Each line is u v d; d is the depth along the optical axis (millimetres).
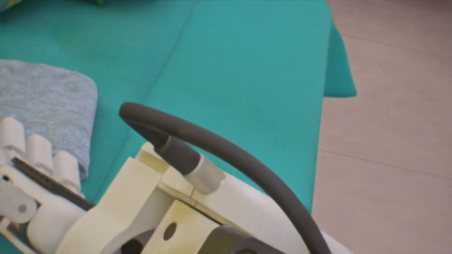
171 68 1021
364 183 3197
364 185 3185
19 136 636
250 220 400
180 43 1089
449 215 3112
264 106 973
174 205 430
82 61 991
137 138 867
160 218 463
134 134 873
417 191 3218
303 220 378
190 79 1006
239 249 366
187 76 1011
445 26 4862
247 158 374
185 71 1021
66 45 1020
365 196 3119
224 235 376
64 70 898
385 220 3005
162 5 1184
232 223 405
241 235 371
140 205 459
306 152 904
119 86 954
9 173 548
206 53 1077
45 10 1097
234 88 1006
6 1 1026
